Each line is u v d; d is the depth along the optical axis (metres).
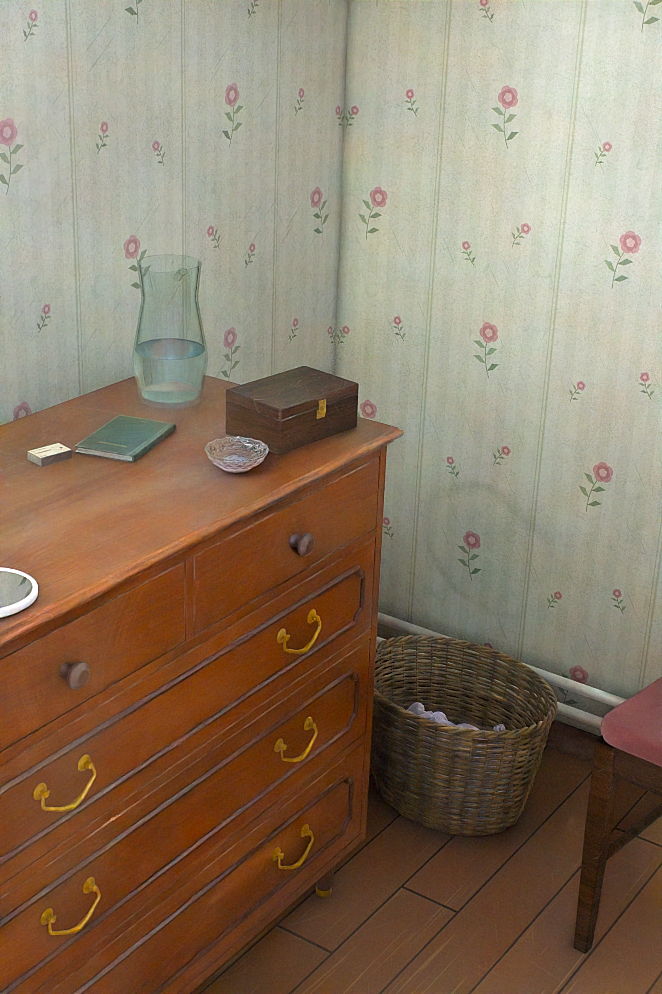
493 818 2.757
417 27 2.691
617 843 2.433
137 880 1.981
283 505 2.041
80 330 2.380
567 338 2.715
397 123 2.779
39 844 1.783
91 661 1.775
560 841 2.724
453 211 2.769
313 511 2.111
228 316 2.699
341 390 2.169
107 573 1.747
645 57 2.464
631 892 2.596
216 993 2.331
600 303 2.654
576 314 2.689
